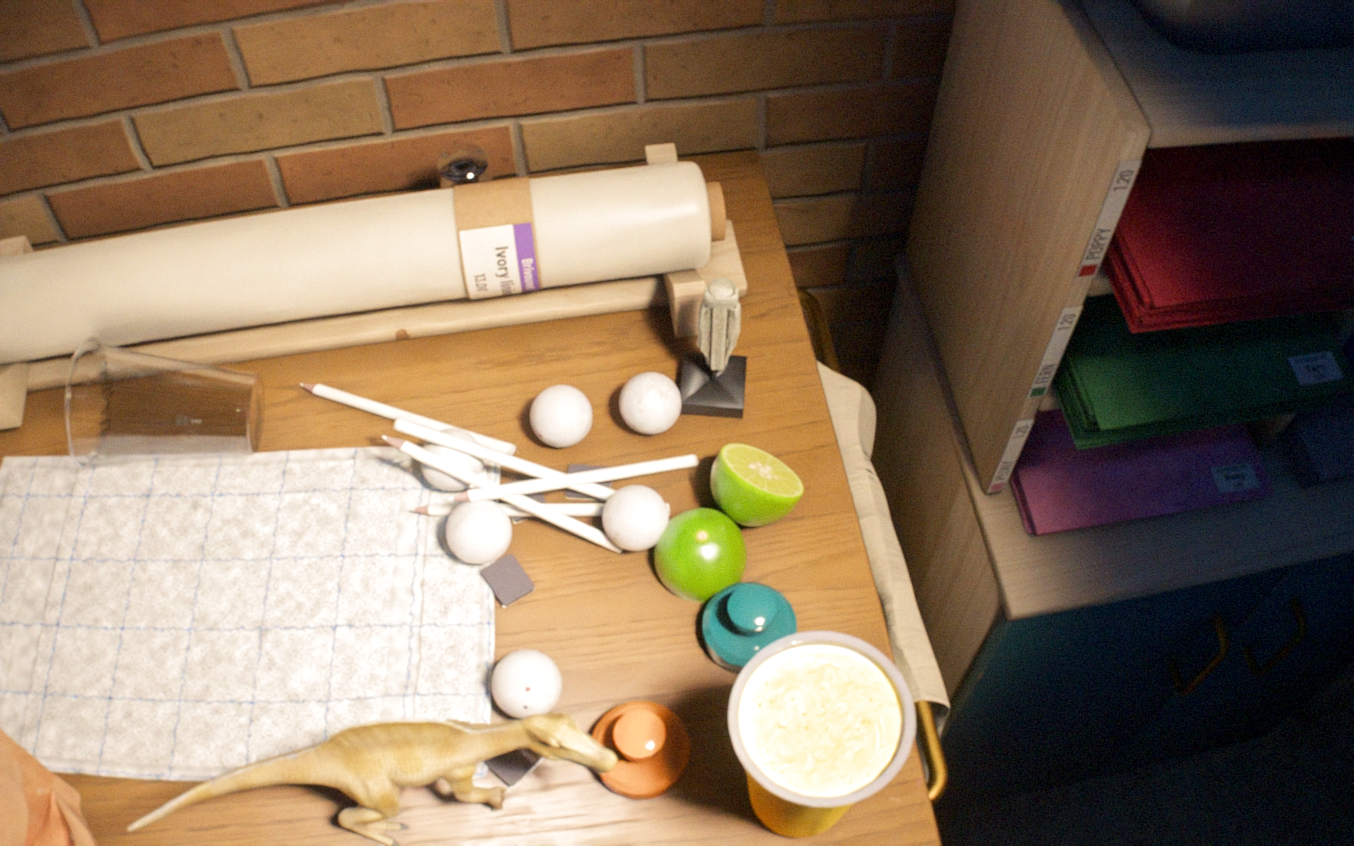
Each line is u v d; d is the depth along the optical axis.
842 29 0.960
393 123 0.962
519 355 0.910
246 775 0.632
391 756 0.644
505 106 0.970
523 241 0.853
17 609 0.781
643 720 0.714
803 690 0.631
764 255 0.967
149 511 0.827
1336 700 1.615
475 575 0.807
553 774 0.739
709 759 0.747
